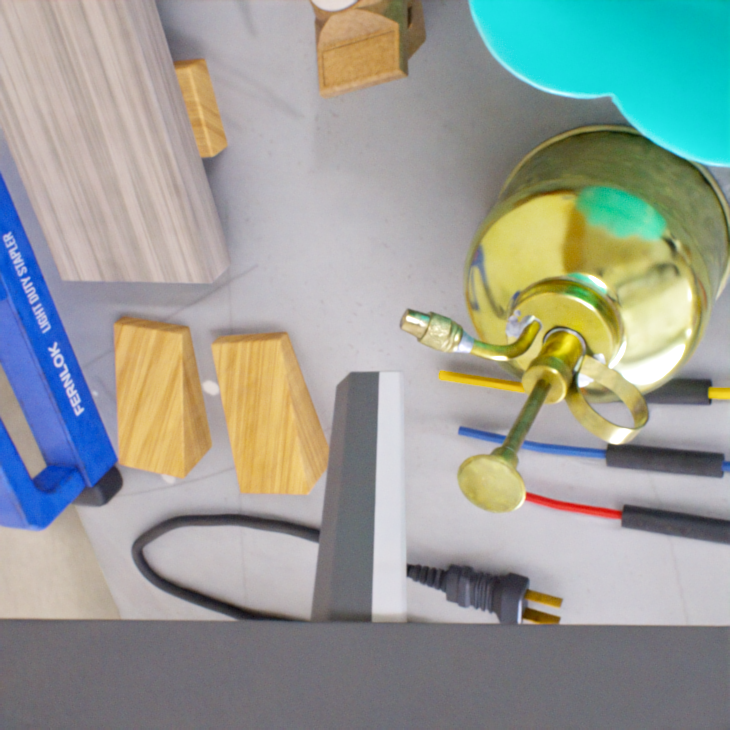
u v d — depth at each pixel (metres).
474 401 0.427
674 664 0.076
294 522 0.512
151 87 0.371
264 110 0.394
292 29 0.371
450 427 0.440
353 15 0.311
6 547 0.613
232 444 0.469
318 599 0.099
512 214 0.316
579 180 0.309
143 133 0.383
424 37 0.326
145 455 0.491
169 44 0.396
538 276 0.311
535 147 0.355
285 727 0.071
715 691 0.073
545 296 0.301
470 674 0.075
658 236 0.301
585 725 0.071
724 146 0.215
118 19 0.360
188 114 0.393
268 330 0.452
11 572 0.617
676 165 0.329
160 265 0.417
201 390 0.488
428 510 0.471
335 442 0.125
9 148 0.457
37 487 0.506
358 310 0.426
